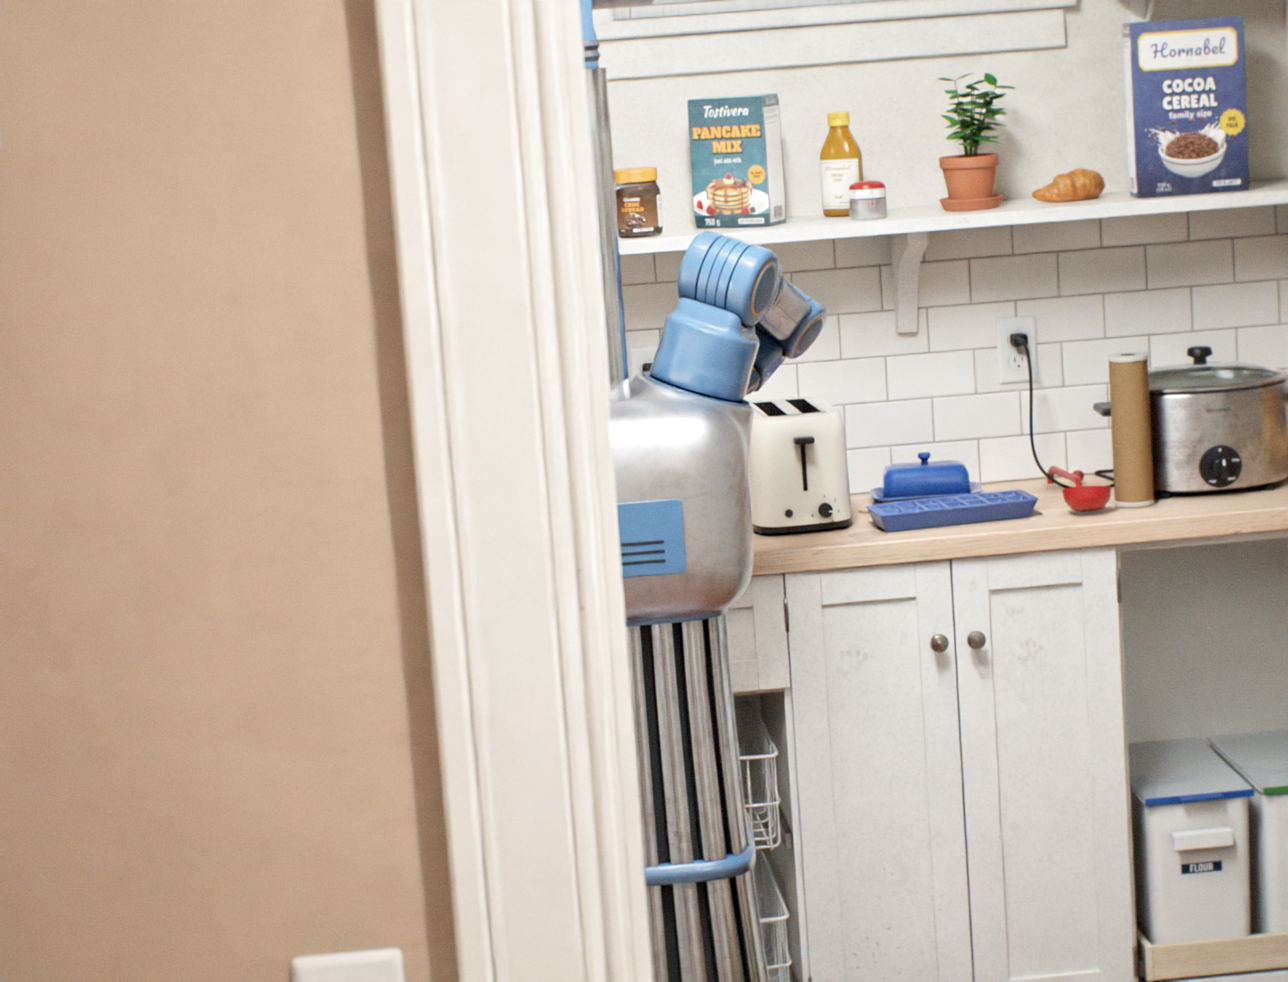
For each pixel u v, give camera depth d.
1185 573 5.041
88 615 1.768
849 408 4.958
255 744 1.790
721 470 3.852
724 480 3.855
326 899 1.810
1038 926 4.694
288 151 1.733
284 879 1.806
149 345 1.744
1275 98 4.942
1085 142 4.926
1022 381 4.972
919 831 4.650
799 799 4.616
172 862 1.798
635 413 3.875
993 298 4.948
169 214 1.733
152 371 1.747
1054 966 4.708
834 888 4.645
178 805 1.792
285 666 1.784
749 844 4.025
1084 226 4.942
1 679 1.770
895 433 4.972
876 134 4.893
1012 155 4.919
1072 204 4.741
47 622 1.766
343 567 1.777
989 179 4.759
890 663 4.600
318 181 1.737
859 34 4.849
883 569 4.566
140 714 1.781
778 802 4.642
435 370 1.742
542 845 1.801
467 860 1.792
